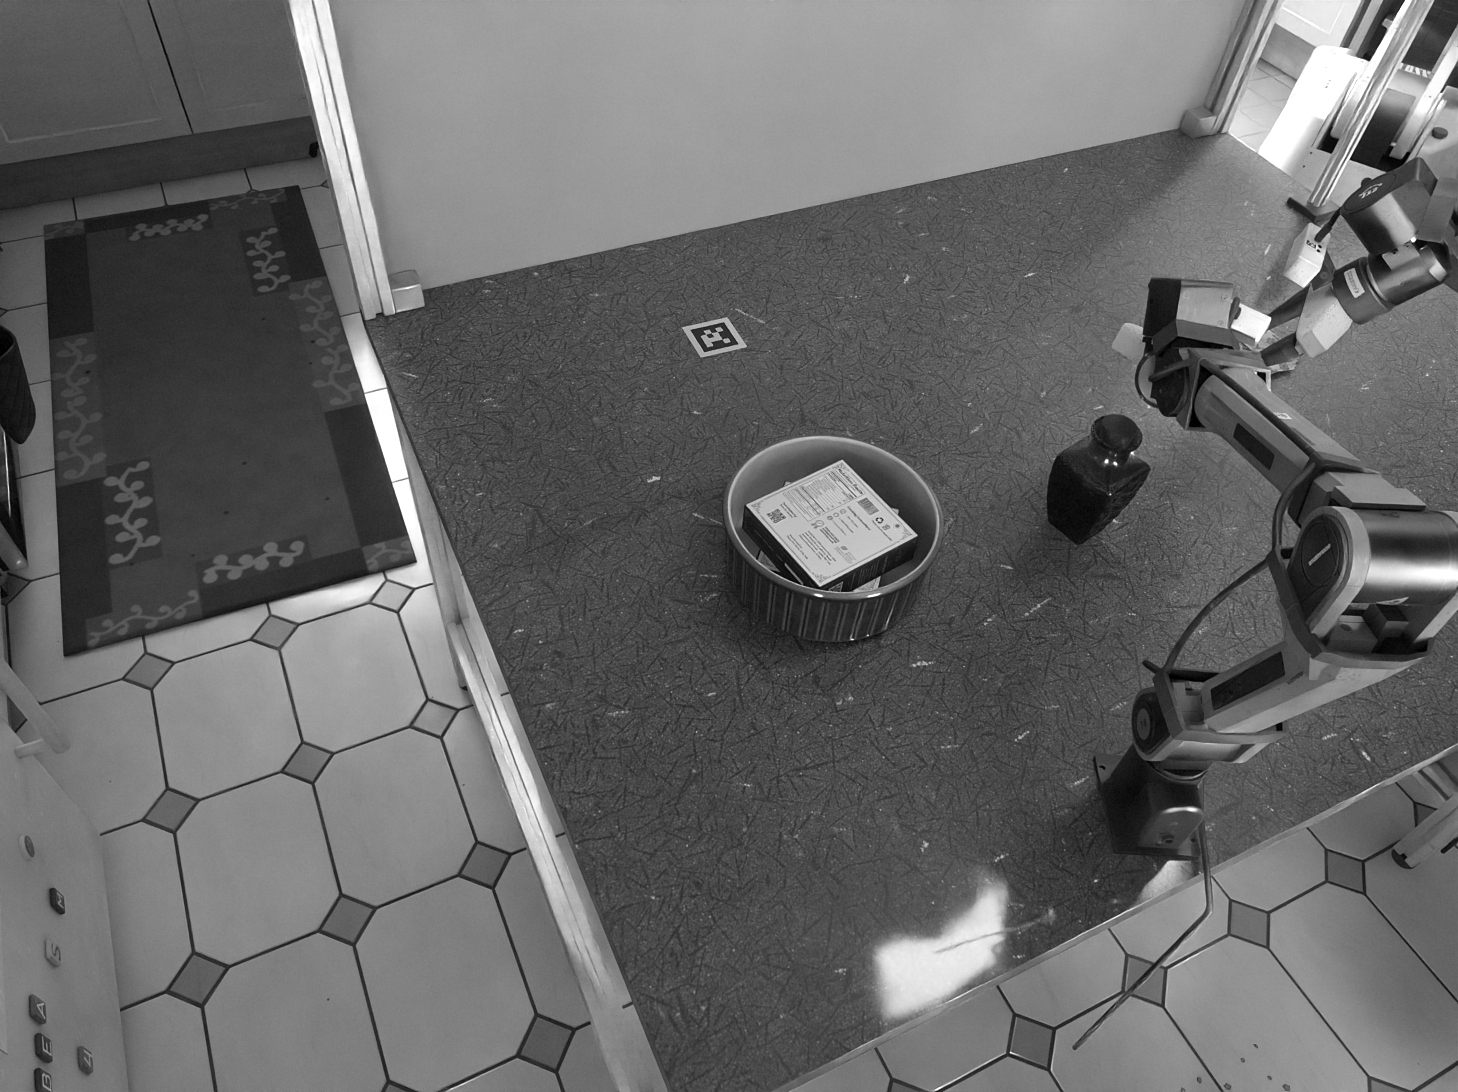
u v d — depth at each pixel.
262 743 1.958
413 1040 1.647
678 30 1.344
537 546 1.169
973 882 0.950
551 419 1.300
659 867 0.940
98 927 1.623
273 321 2.720
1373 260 1.057
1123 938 1.821
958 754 1.033
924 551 1.149
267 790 1.899
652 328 1.426
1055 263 1.583
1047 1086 1.661
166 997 1.665
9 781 1.458
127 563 2.196
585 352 1.385
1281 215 1.709
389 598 2.187
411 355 1.360
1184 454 1.330
